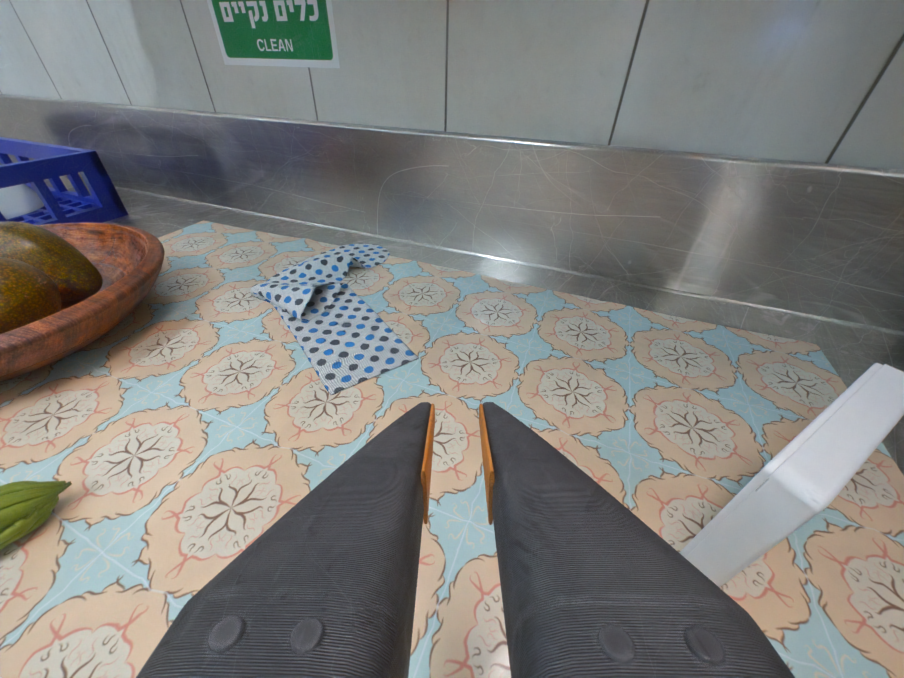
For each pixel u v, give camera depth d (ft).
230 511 0.740
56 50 2.097
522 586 0.201
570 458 0.848
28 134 2.492
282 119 1.712
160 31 1.781
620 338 1.212
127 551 0.677
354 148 1.646
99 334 1.075
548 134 1.407
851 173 1.089
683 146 1.273
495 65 1.346
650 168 1.270
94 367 1.065
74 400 0.970
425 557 0.679
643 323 1.288
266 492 0.773
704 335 1.240
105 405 0.958
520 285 1.492
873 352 1.185
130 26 1.828
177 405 0.961
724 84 1.148
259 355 1.123
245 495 0.767
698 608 0.176
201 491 0.771
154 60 1.887
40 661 0.555
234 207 2.142
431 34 1.367
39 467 0.814
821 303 1.304
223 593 0.189
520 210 1.522
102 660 0.557
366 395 0.995
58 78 2.215
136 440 0.873
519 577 0.207
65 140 2.380
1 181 1.601
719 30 1.088
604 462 0.839
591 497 0.255
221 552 0.680
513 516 0.247
